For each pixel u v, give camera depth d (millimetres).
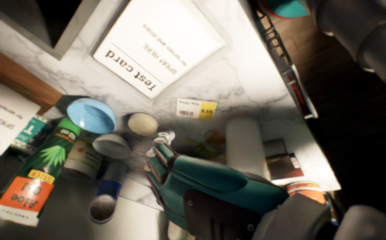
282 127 321
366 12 366
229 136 358
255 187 83
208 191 90
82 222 465
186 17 186
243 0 475
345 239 53
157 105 309
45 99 284
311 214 65
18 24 217
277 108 286
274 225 67
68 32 220
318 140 1485
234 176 87
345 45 427
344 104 1411
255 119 312
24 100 283
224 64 236
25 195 277
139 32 203
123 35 208
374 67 352
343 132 1670
